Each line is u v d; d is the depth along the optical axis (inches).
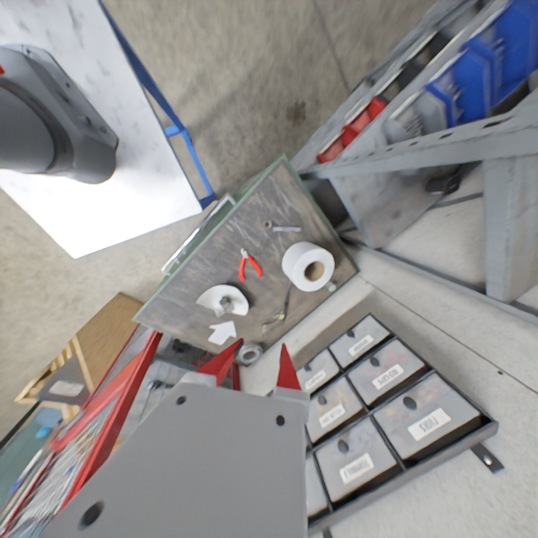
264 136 46.99
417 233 26.94
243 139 46.17
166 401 4.57
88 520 2.53
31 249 46.03
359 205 24.43
